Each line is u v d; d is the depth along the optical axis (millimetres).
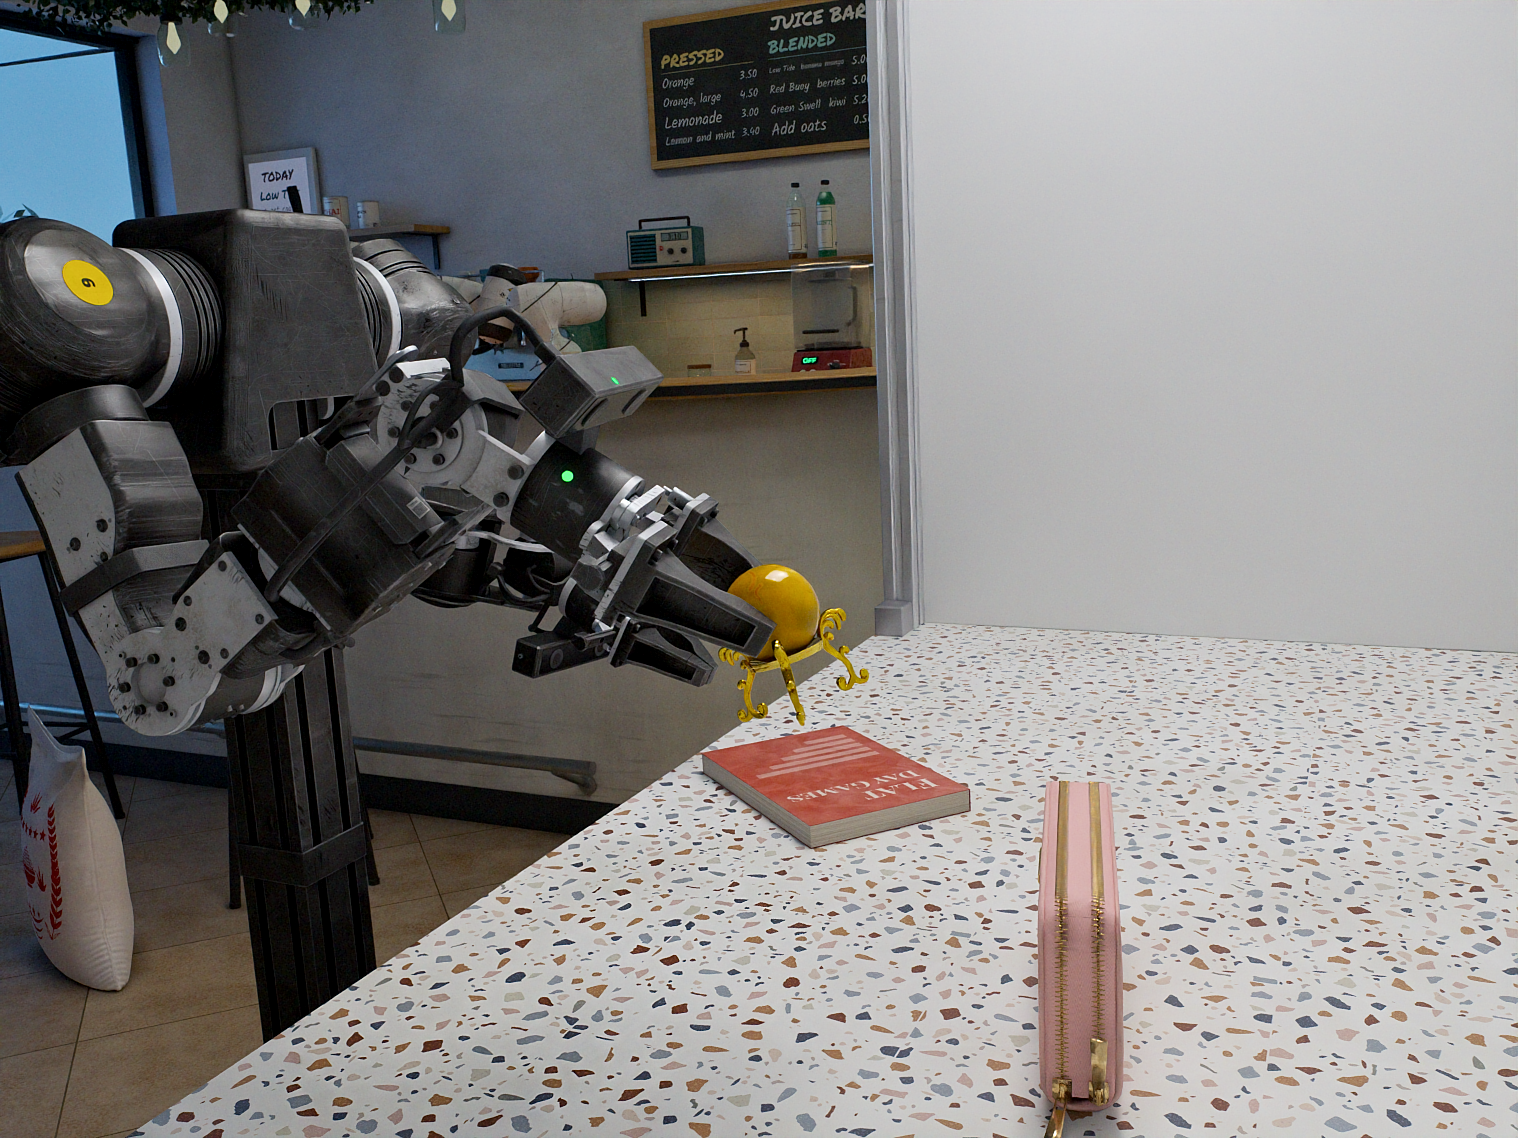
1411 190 1365
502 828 3183
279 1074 702
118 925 2485
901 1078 671
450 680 3187
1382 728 1179
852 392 2863
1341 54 1368
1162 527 1529
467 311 1022
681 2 4960
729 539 722
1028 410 1568
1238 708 1257
